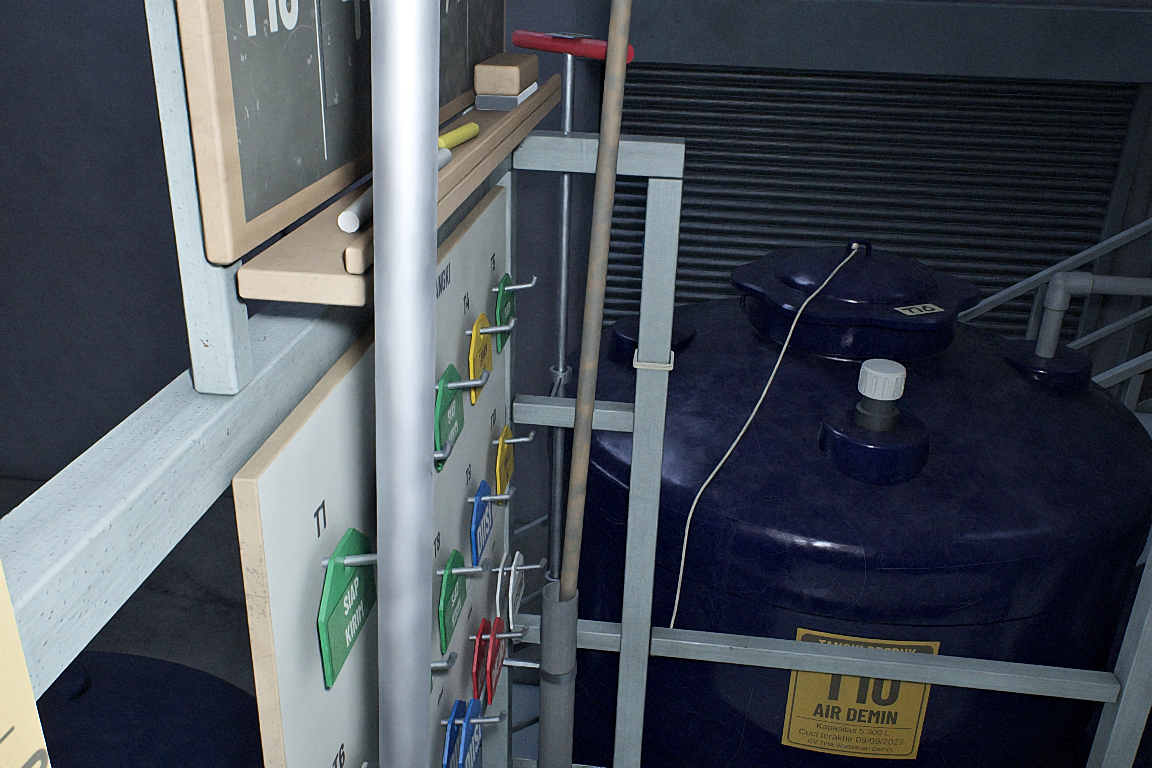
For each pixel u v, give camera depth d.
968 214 6.374
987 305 4.303
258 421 0.496
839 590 1.415
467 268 0.877
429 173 0.302
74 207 7.030
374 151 0.300
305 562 0.529
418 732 0.385
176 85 0.411
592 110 6.331
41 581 0.334
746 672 1.522
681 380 1.700
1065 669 1.360
